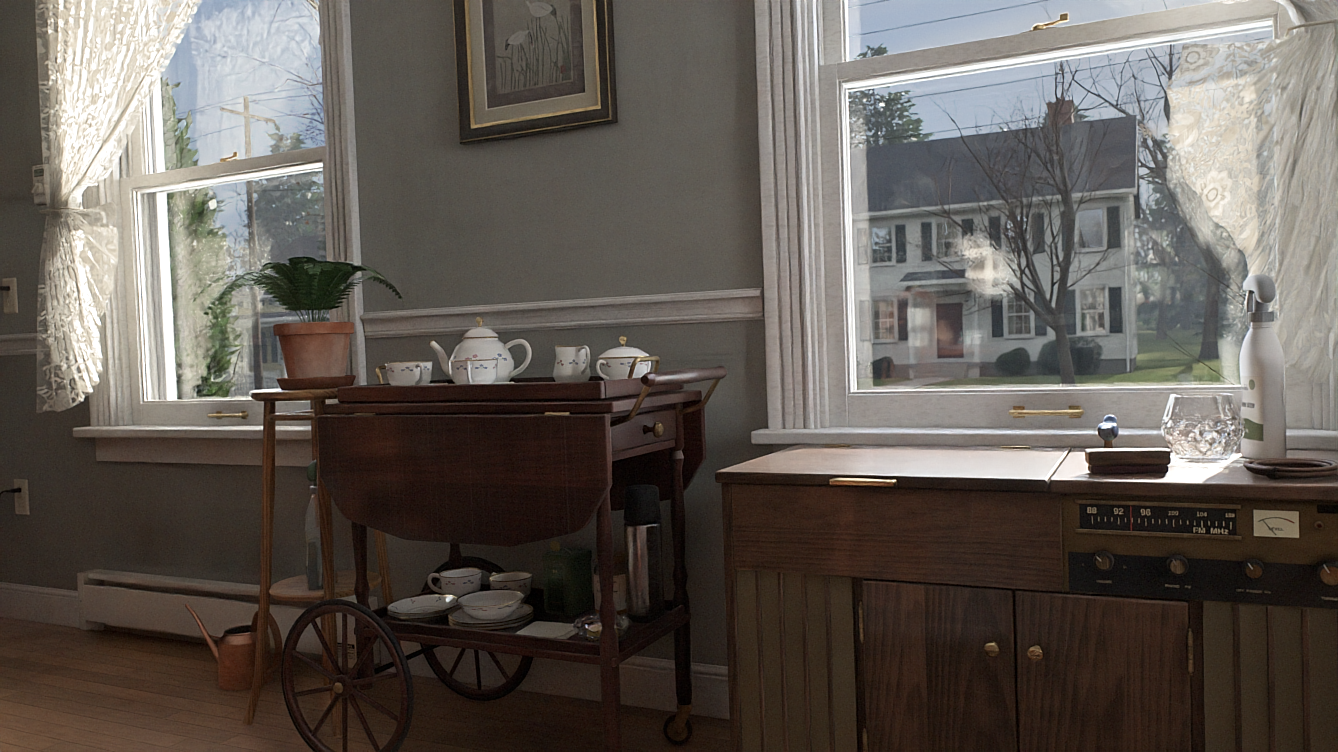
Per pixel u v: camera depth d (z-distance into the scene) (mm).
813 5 2038
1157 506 1346
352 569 2630
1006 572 1432
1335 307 1644
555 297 2319
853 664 1548
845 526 1533
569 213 2293
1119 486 1355
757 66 2054
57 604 3159
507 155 2360
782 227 2050
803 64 2036
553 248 2316
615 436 1773
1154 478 1366
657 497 1967
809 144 2039
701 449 2033
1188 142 1627
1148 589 1356
